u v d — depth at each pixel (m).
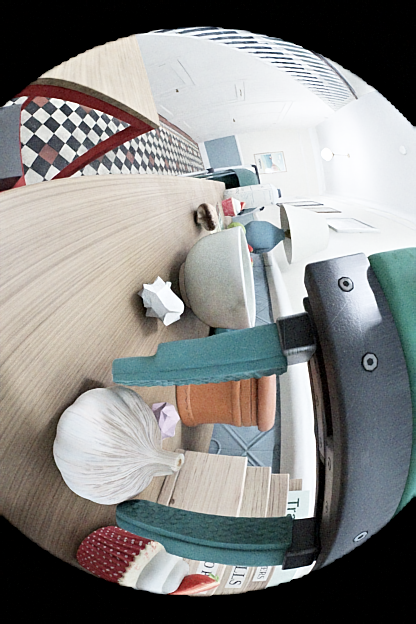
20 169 0.354
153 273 0.171
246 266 0.275
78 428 0.054
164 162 1.977
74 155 0.788
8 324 0.054
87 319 0.098
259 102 1.746
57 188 0.074
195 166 3.308
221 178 1.478
